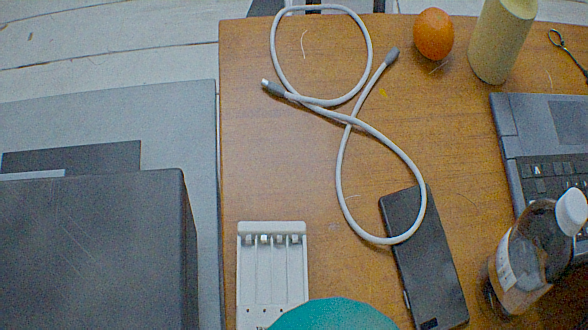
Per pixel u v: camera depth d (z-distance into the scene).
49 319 0.421
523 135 0.616
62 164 0.612
